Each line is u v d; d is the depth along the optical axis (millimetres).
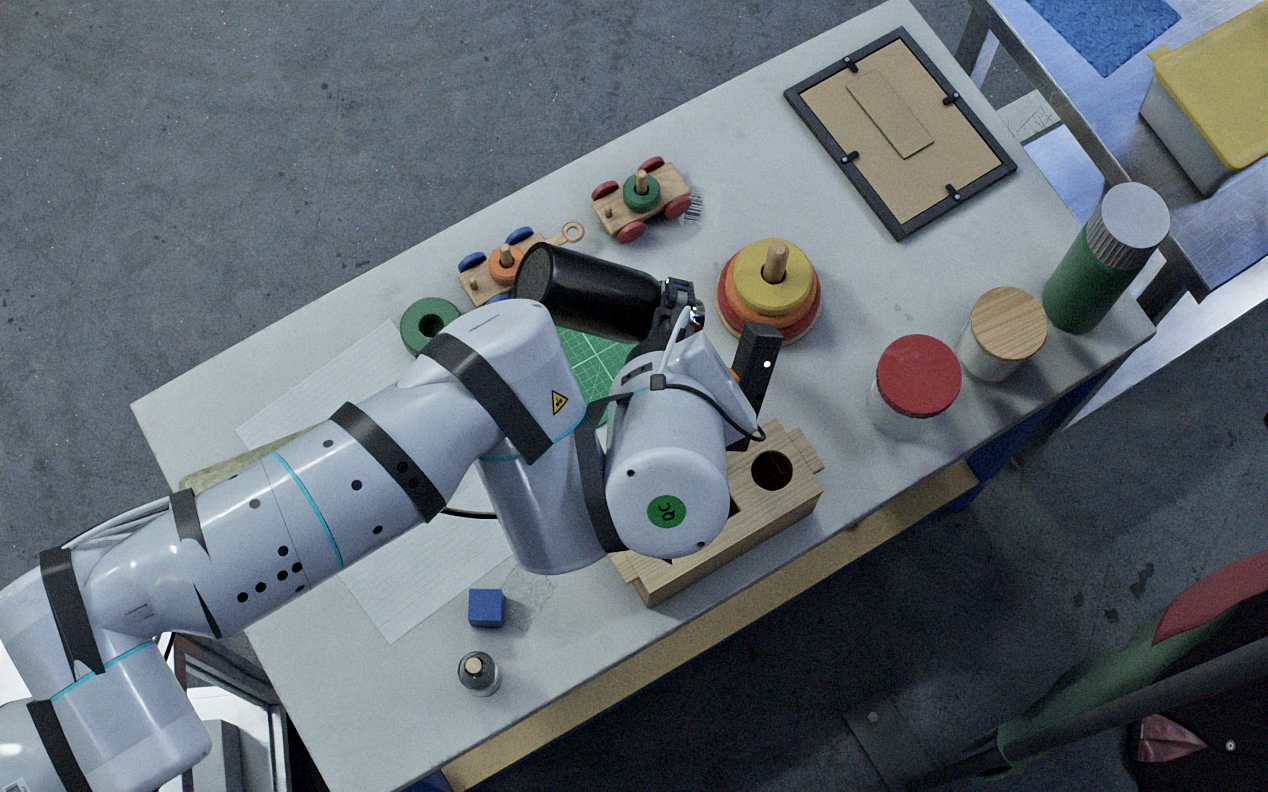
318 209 2626
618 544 1169
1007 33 1727
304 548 1058
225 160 2657
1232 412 2508
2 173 2655
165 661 1064
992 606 2406
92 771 1010
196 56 2727
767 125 1724
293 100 2695
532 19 2745
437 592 1556
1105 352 1638
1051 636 2390
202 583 1026
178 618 1043
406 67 2715
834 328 1646
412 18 2748
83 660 1007
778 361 1634
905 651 2384
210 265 2593
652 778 2323
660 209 1668
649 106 2687
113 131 2679
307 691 1524
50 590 1010
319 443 1085
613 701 2144
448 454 1103
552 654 1536
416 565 1564
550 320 1148
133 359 2539
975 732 2343
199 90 2704
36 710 1018
